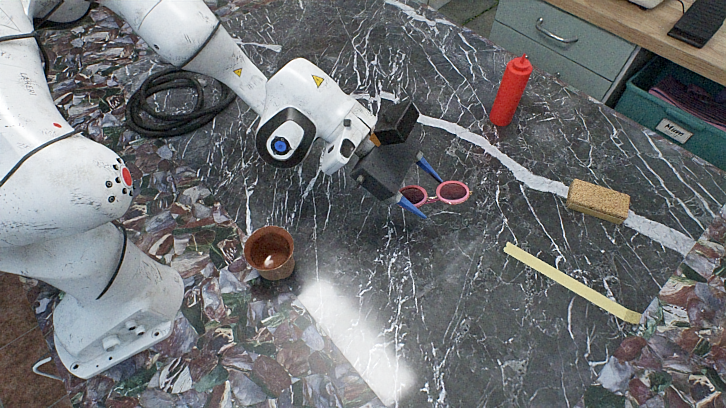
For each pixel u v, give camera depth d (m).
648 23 1.080
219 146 0.954
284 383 0.661
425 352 0.685
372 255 0.790
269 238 0.749
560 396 0.646
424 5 1.302
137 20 0.568
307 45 1.178
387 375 0.665
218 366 0.677
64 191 0.430
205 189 0.886
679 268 0.775
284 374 0.669
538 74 1.100
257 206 0.857
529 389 0.652
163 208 0.858
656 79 1.541
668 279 0.759
